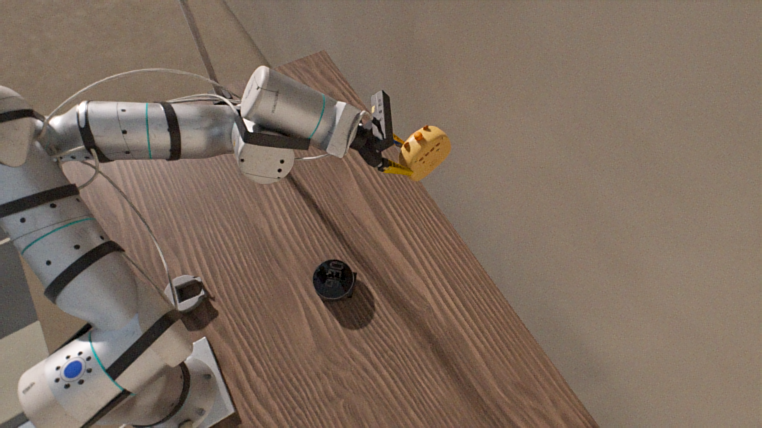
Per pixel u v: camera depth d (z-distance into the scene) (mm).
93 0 2792
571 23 713
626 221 809
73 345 637
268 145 756
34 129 668
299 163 1309
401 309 1112
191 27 1164
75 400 602
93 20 2707
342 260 1167
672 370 892
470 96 1038
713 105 589
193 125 796
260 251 1168
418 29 1094
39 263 630
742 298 686
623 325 955
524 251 1154
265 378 1018
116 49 2602
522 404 1020
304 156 1322
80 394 604
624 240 835
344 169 1307
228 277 1129
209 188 1252
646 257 809
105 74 2505
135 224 1187
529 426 999
